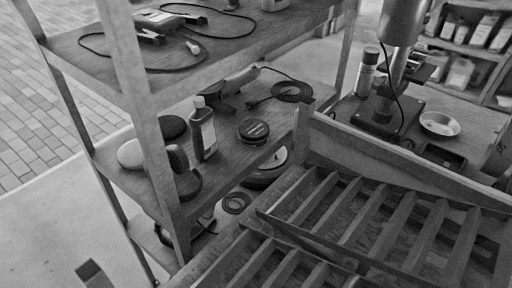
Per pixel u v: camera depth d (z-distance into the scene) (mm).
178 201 778
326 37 4037
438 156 1014
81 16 4701
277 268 682
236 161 997
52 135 2558
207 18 826
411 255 632
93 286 513
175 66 658
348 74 3316
